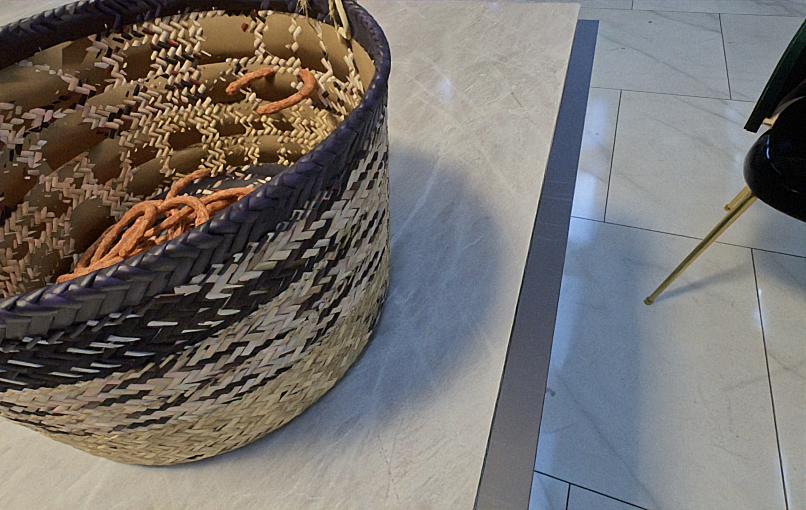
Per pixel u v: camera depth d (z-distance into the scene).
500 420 0.315
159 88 0.426
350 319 0.302
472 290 0.385
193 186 0.495
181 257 0.174
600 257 1.393
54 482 0.315
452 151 0.511
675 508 0.950
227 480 0.304
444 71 0.630
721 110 1.807
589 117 1.864
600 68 2.100
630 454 1.025
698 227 1.432
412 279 0.399
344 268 0.264
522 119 0.538
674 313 1.244
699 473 0.987
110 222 0.456
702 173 1.587
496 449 0.303
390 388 0.335
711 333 1.195
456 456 0.300
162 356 0.207
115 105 0.417
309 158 0.196
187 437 0.272
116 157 0.438
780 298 1.242
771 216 1.431
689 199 1.513
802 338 1.162
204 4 0.385
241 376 0.248
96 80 0.399
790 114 1.002
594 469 1.013
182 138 0.461
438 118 0.557
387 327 0.370
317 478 0.299
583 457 1.031
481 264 0.402
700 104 1.846
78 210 0.427
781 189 0.877
